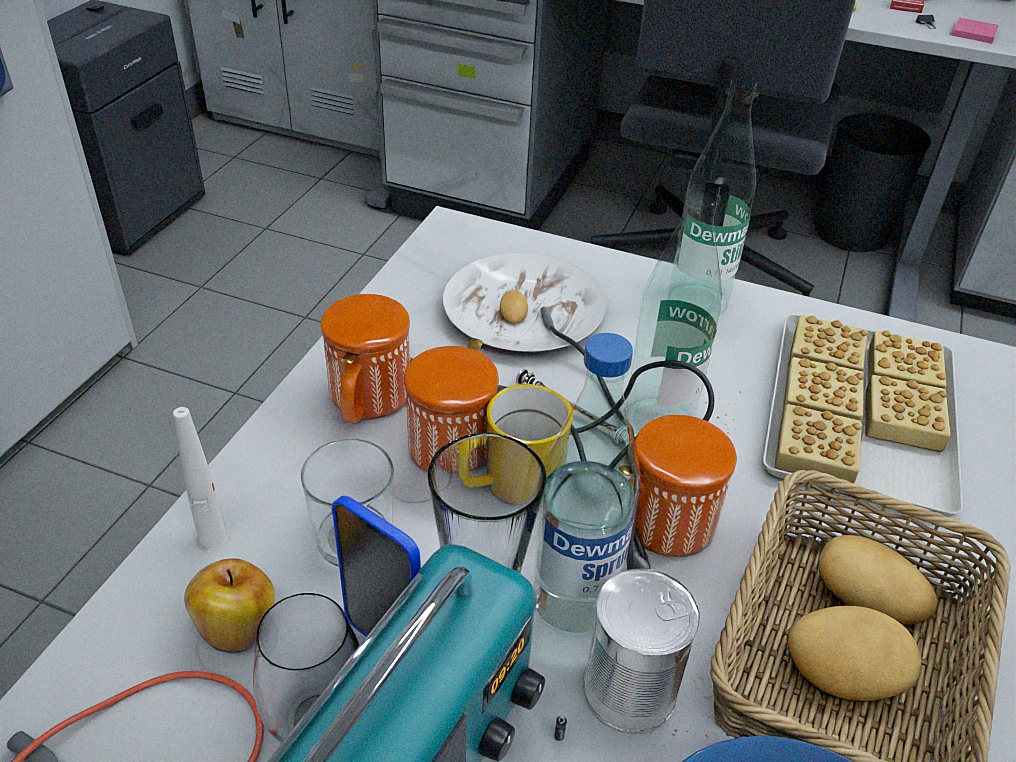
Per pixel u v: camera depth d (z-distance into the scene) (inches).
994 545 32.10
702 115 85.95
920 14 77.09
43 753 28.03
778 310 46.44
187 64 117.87
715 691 28.42
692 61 77.23
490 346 43.61
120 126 91.78
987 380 43.02
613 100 117.56
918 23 75.60
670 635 27.35
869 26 74.79
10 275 70.32
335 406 40.26
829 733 29.54
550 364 42.80
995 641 29.21
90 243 77.22
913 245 97.72
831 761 26.24
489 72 90.13
